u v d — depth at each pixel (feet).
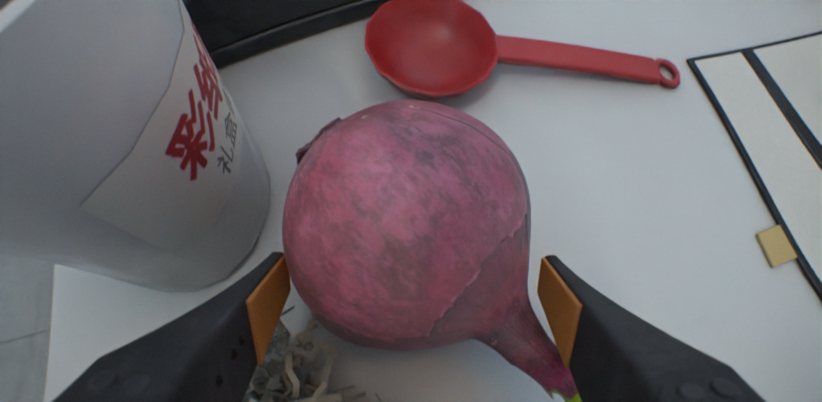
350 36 0.666
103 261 0.327
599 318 0.287
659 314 0.502
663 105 0.619
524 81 0.632
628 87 0.630
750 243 0.534
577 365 0.312
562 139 0.595
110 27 0.210
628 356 0.239
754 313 0.496
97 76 0.213
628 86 0.631
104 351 0.484
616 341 0.257
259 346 0.328
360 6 0.647
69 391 0.187
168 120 0.294
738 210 0.553
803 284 0.509
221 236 0.444
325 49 0.657
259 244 0.542
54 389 0.465
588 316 0.301
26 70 0.172
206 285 0.506
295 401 0.390
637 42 0.666
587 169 0.578
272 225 0.552
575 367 0.315
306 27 0.643
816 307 0.497
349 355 0.492
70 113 0.205
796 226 0.532
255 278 0.350
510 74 0.636
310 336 0.462
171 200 0.334
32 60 0.173
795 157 0.575
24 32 0.166
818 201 0.547
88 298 0.510
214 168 0.383
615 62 0.611
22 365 3.016
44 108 0.190
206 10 0.540
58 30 0.180
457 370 0.485
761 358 0.474
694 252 0.531
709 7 0.707
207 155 0.364
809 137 0.590
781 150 0.580
